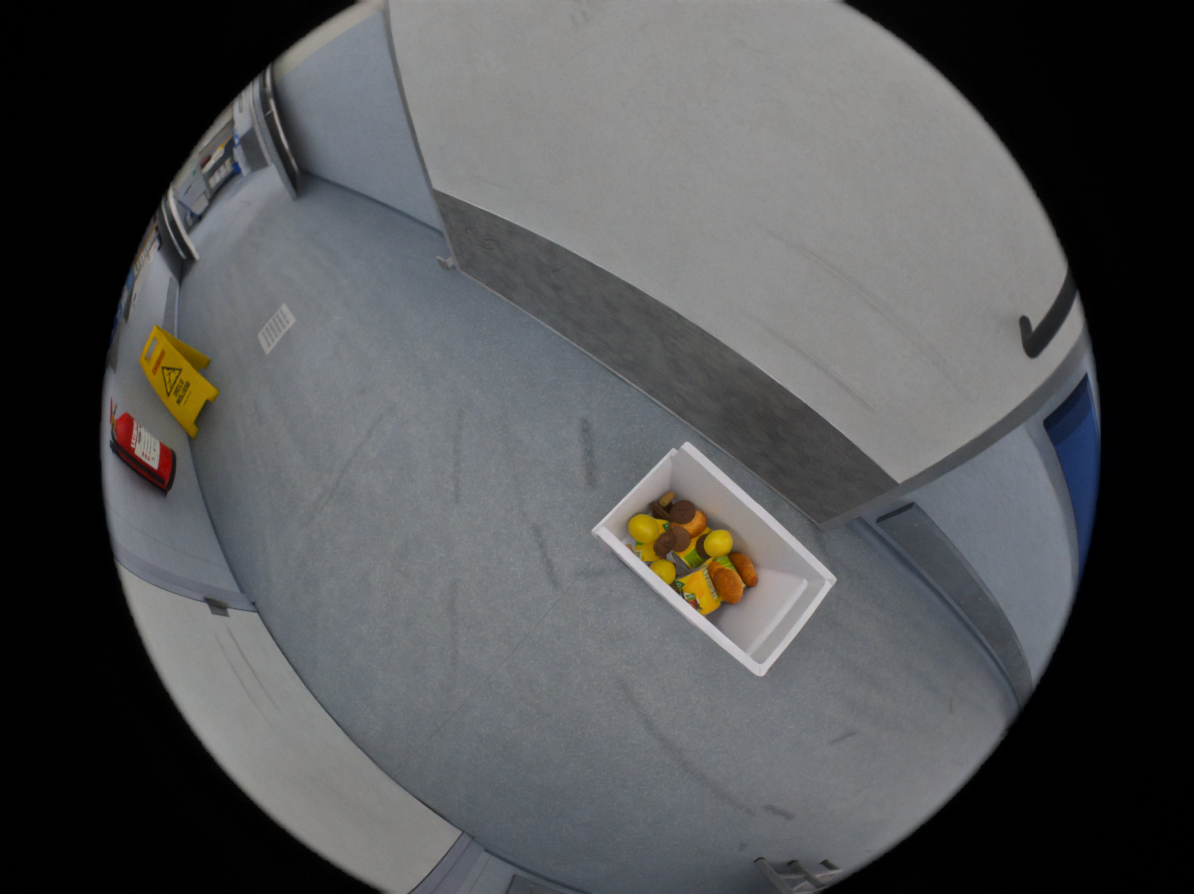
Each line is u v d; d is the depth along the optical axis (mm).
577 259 864
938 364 426
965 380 396
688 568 977
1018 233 163
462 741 852
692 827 734
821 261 473
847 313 506
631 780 816
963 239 261
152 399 829
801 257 493
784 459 922
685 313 782
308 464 1126
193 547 766
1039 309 197
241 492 1085
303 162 1757
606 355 1140
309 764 519
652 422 1168
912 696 826
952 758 610
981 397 383
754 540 883
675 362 939
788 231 473
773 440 898
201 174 1869
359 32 444
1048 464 344
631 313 901
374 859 297
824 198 388
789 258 511
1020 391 302
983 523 608
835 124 284
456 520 1074
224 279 1552
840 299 497
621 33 318
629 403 1188
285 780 361
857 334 519
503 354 1248
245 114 1199
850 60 178
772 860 609
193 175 1591
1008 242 192
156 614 316
